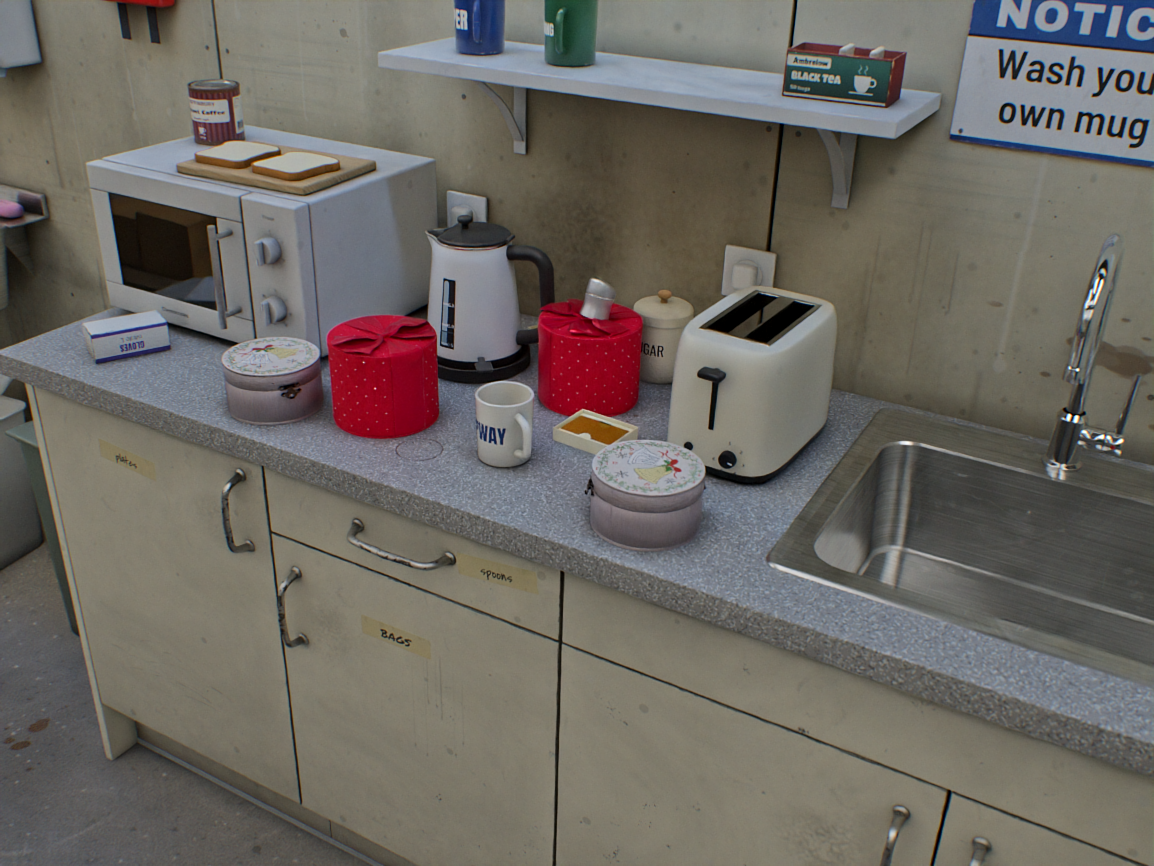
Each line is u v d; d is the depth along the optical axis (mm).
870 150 1638
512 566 1505
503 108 1852
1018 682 1182
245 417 1651
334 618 1745
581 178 1896
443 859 1853
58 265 2704
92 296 2686
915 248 1661
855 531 1590
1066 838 1243
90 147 2481
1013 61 1496
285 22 2078
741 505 1484
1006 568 1642
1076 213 1533
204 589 1892
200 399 1720
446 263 1742
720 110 1492
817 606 1291
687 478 1382
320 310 1798
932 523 1676
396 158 1956
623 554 1375
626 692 1493
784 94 1503
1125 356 1568
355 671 1772
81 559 2052
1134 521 1531
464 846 1809
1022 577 1634
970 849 1313
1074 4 1435
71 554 2063
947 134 1576
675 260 1868
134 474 1863
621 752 1543
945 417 1729
